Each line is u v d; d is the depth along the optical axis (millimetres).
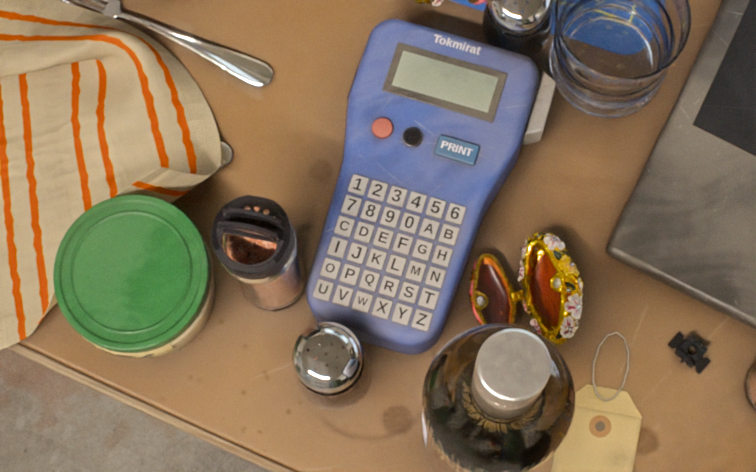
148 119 867
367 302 802
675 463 819
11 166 879
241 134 881
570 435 824
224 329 849
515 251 856
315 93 887
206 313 820
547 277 843
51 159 877
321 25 899
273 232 722
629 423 825
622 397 829
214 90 889
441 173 822
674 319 841
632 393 831
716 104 859
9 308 854
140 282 791
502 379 531
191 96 882
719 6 894
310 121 882
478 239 858
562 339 820
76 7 903
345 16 900
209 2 906
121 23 895
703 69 866
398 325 800
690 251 836
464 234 813
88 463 1566
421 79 837
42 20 893
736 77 864
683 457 819
